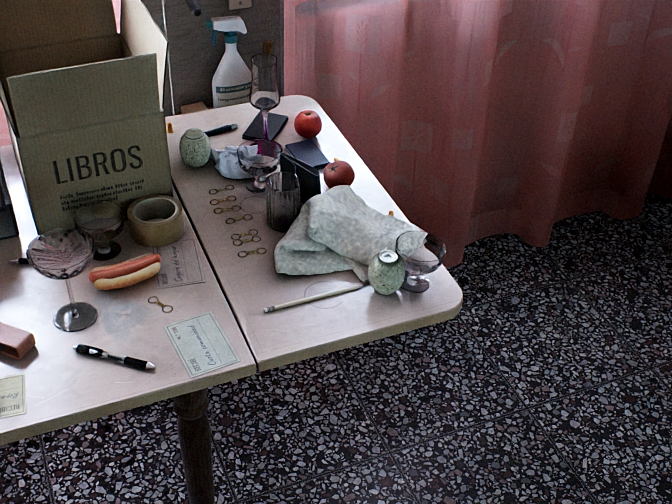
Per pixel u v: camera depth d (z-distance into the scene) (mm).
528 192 2779
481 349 2525
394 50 2192
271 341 1475
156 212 1715
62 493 2117
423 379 2430
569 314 2647
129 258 1629
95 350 1429
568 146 2630
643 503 2139
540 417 2338
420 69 2395
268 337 1482
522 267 2810
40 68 1819
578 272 2798
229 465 2192
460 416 2333
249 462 2201
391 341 2540
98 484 2139
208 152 1841
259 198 1785
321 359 2478
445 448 2251
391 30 2151
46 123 1525
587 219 3015
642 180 2871
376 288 1548
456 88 2362
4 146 1905
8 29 1752
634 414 2354
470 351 2517
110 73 1502
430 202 2647
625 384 2436
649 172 2861
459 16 2241
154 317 1511
